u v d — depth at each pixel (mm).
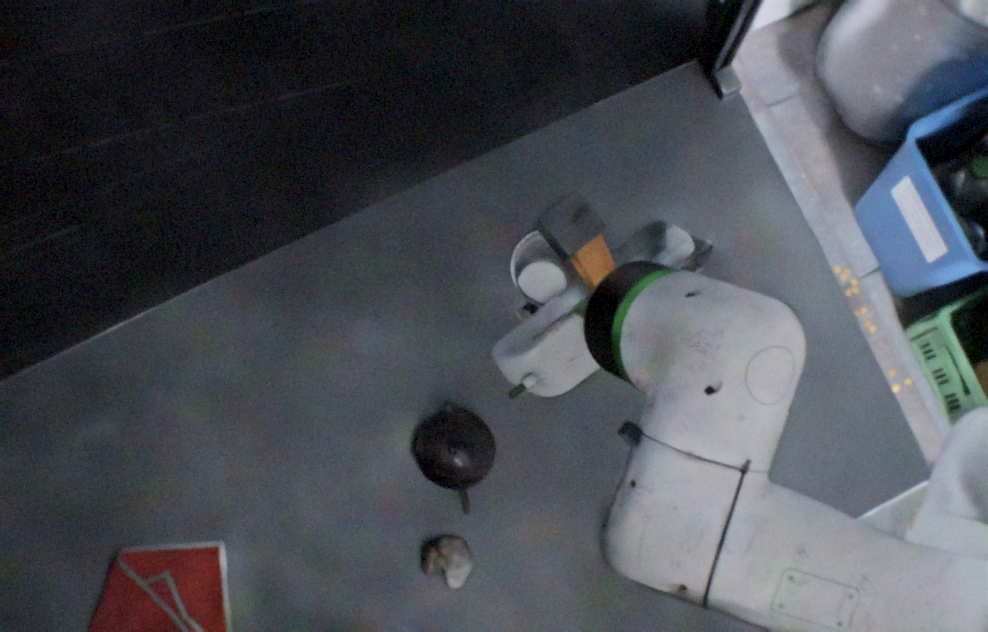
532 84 1332
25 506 1438
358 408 1457
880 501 1443
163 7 812
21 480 1442
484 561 1432
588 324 1037
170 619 1409
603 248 1052
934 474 1249
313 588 1426
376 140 1276
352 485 1444
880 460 1450
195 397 1458
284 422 1454
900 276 2146
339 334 1470
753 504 901
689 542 898
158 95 937
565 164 1501
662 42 1393
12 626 1416
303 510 1439
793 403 1460
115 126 952
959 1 1676
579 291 1120
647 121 1510
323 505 1440
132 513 1438
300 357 1466
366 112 1185
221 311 1473
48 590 1423
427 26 1054
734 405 892
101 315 1401
